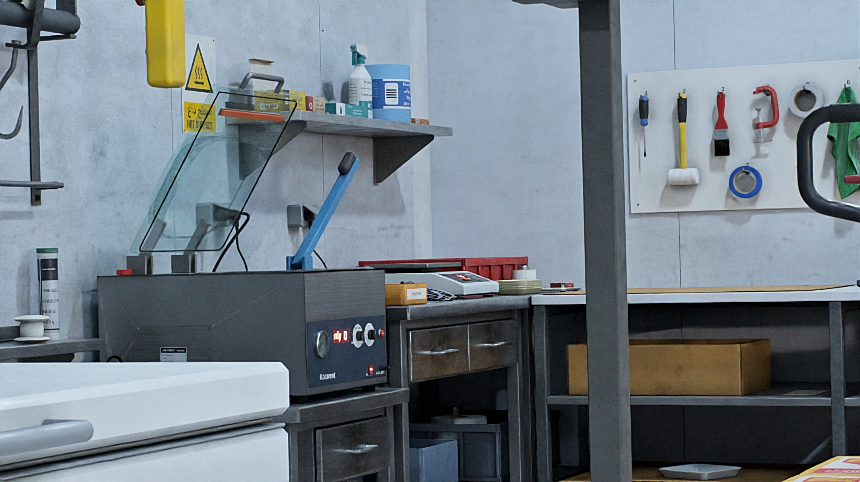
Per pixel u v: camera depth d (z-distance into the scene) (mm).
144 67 5989
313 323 5402
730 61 7307
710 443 7345
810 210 7200
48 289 5376
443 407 7353
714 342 7022
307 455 5446
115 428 2117
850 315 7148
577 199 7534
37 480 1999
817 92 7118
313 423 5446
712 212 7337
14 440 1866
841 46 7154
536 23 7591
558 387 7567
